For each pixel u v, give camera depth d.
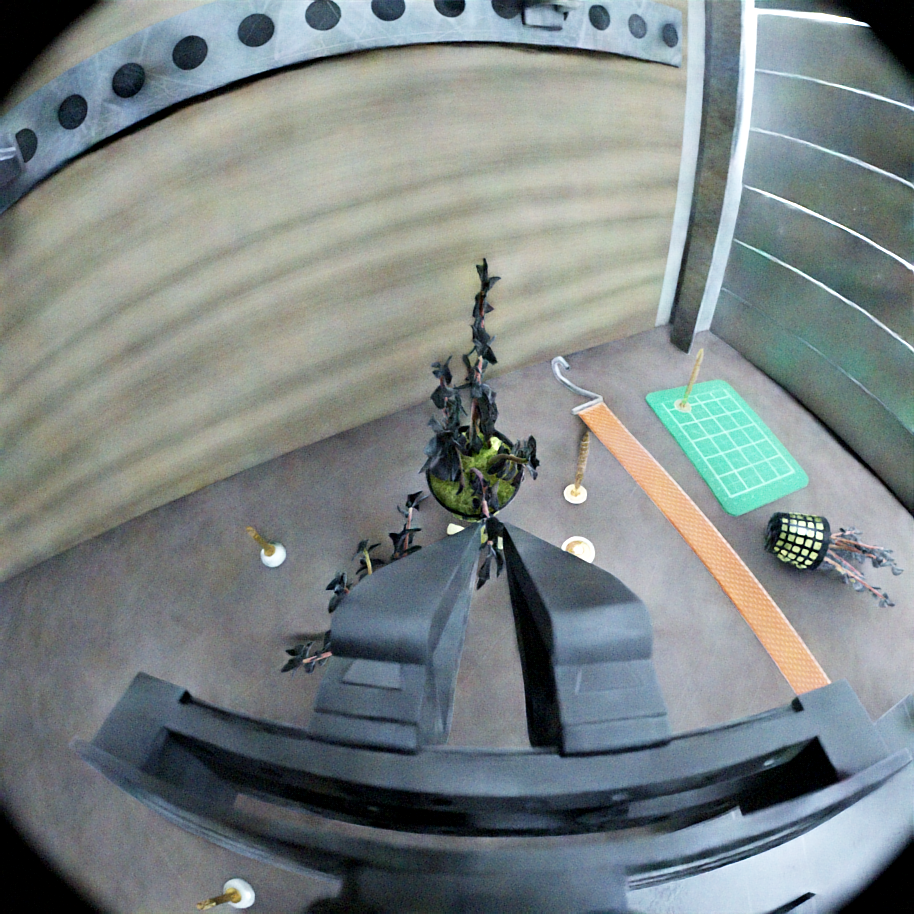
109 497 0.344
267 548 0.320
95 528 0.358
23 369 0.211
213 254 0.253
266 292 0.297
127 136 0.155
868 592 0.233
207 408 0.342
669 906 0.107
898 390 0.256
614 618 0.066
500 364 0.463
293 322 0.327
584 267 0.409
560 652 0.064
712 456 0.360
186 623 0.291
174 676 0.256
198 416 0.343
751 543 0.293
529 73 0.236
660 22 0.205
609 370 0.469
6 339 0.186
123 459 0.327
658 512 0.329
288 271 0.293
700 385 0.433
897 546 0.251
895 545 0.253
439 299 0.373
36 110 0.093
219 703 0.243
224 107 0.178
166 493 0.381
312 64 0.182
